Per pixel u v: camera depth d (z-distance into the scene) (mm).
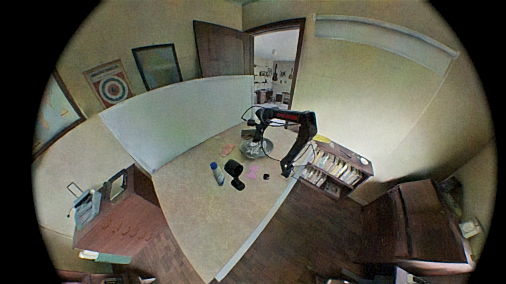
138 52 356
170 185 597
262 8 588
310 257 945
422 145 490
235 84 918
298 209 1380
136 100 352
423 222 356
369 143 928
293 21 589
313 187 1606
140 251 721
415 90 353
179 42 564
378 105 667
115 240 437
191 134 836
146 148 547
